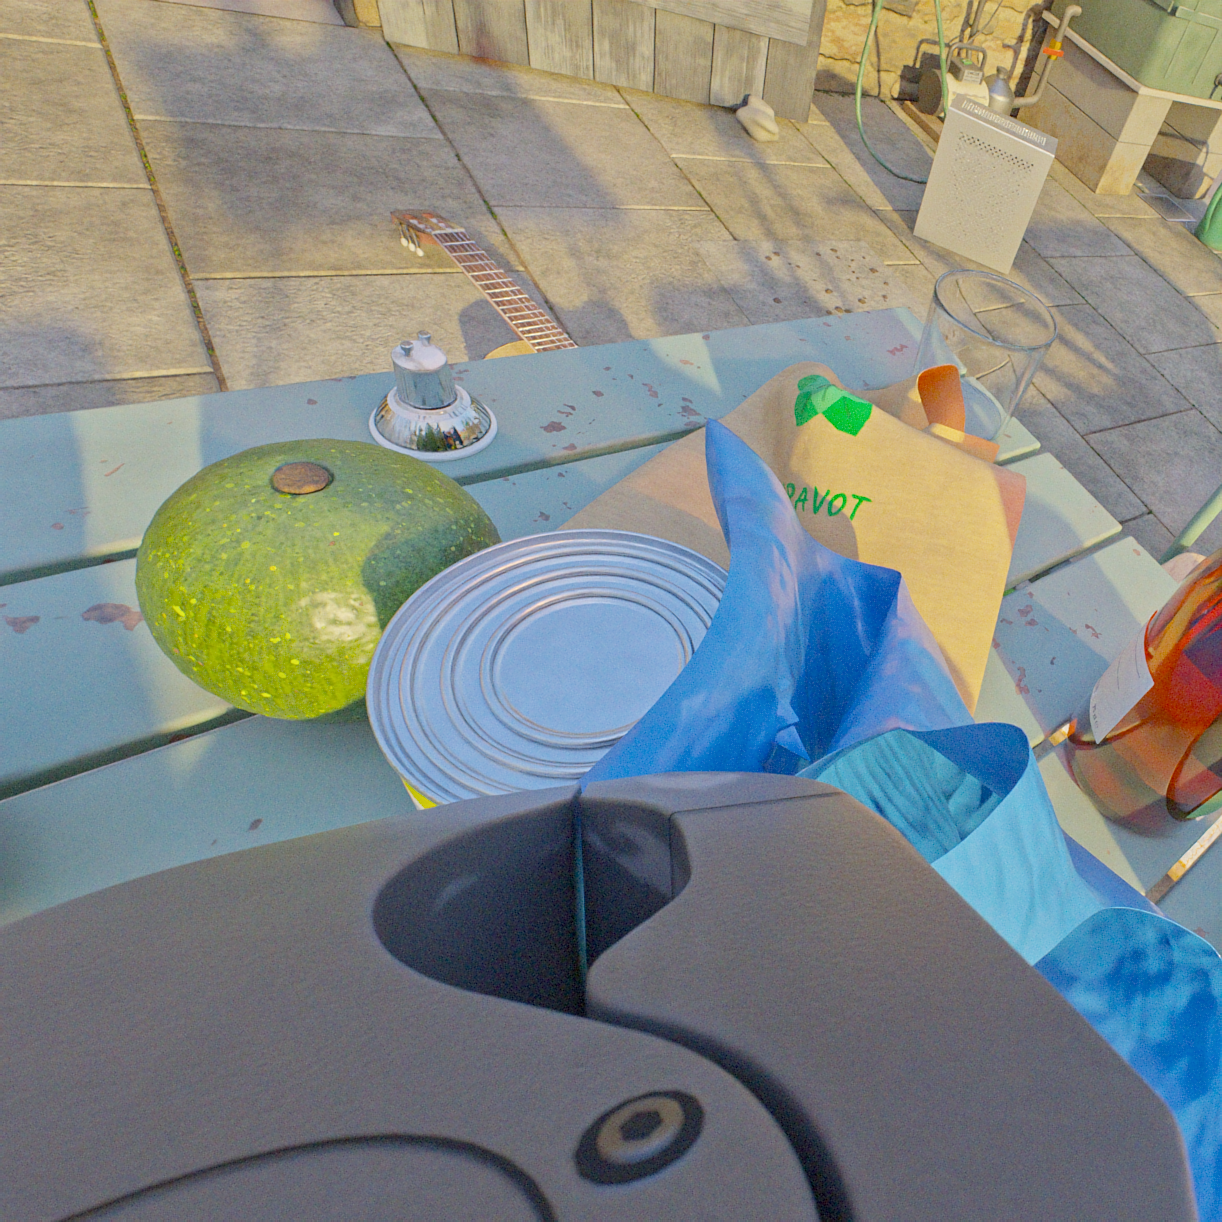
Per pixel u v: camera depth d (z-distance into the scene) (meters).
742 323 1.665
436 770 0.190
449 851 0.069
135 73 1.468
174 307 1.179
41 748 0.244
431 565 0.247
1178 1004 0.273
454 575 0.223
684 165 1.991
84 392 1.046
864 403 0.377
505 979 0.077
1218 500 0.943
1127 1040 0.275
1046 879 0.177
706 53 2.106
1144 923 0.280
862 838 0.064
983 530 0.378
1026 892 0.168
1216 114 3.072
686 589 0.248
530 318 1.305
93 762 0.251
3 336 1.053
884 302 1.922
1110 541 1.654
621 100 2.086
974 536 0.377
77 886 0.227
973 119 1.971
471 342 1.352
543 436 0.393
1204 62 2.742
